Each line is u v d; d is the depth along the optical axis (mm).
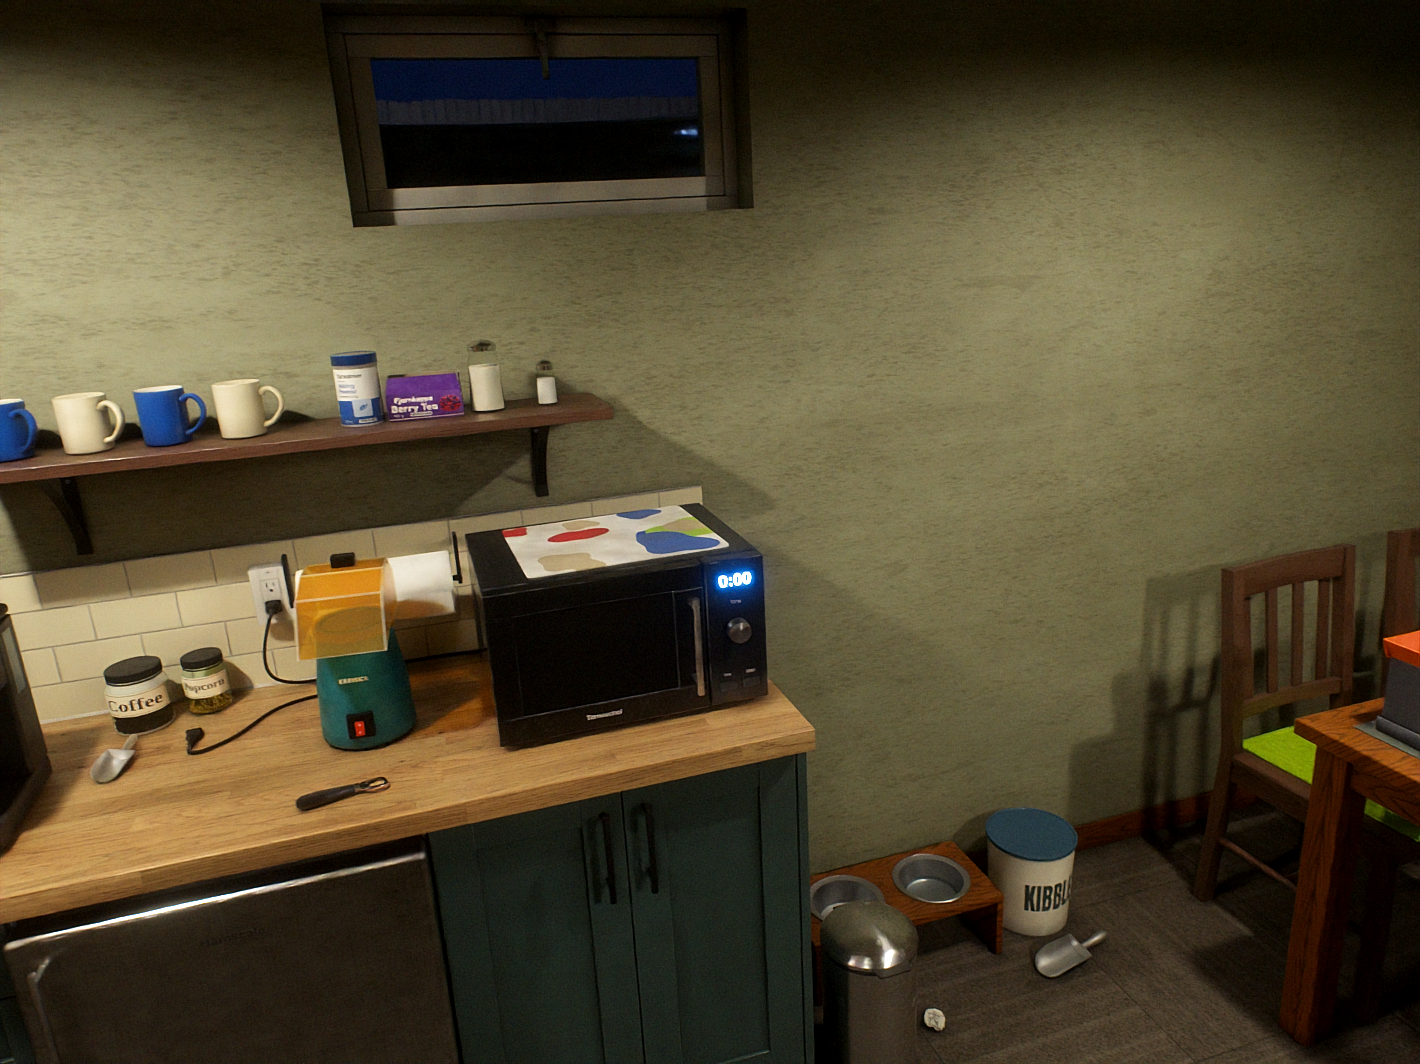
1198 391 2522
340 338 1874
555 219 1937
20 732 1575
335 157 1793
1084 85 2206
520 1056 1742
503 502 2050
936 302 2233
